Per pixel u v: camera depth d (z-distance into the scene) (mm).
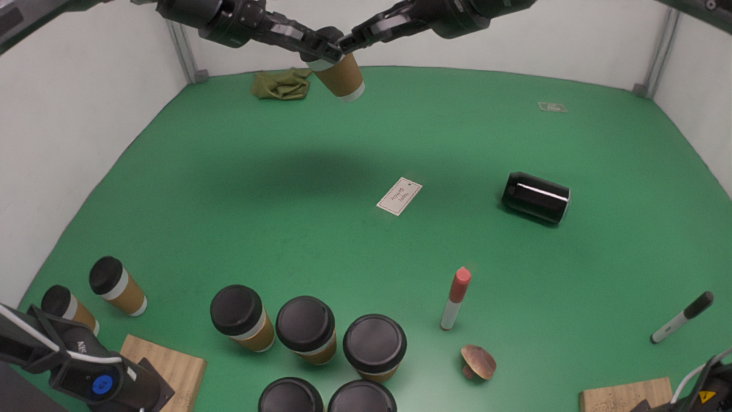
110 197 675
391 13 315
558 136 702
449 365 389
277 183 654
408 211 579
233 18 290
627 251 468
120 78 756
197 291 490
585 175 606
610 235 497
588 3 721
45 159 544
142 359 384
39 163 527
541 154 660
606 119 749
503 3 248
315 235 557
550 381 351
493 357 388
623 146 666
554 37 826
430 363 394
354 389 287
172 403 346
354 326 330
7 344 166
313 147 726
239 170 693
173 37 938
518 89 863
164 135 840
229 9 292
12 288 449
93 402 240
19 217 476
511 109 789
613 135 699
